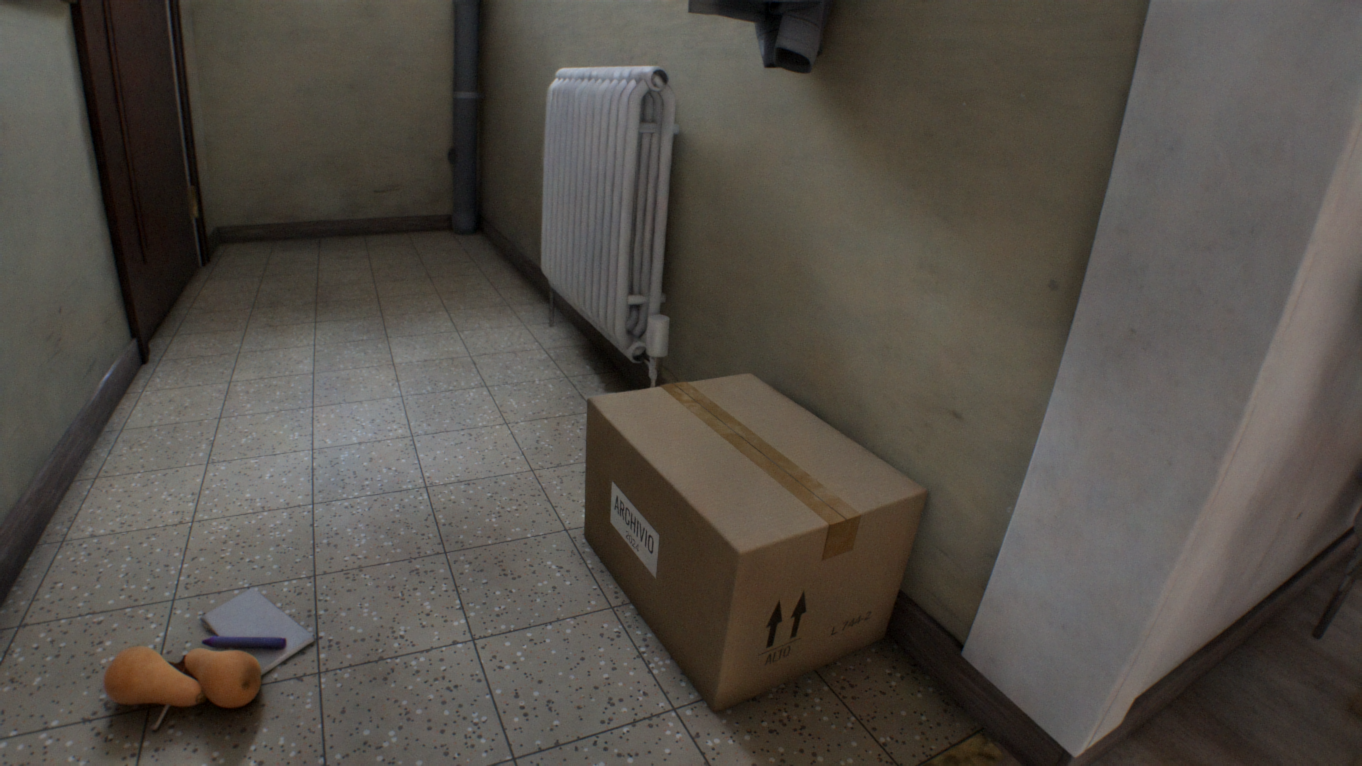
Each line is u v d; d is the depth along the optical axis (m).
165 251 1.876
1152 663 0.654
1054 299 0.666
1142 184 0.546
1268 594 0.934
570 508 1.175
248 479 1.141
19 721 0.642
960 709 0.813
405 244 2.854
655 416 0.965
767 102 1.072
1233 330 0.493
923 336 0.842
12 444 0.891
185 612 0.832
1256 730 0.777
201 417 1.326
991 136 0.706
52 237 1.092
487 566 1.010
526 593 0.964
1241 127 0.465
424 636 0.861
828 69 0.930
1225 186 0.483
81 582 0.850
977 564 0.795
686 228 1.369
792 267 1.073
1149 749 0.752
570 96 1.532
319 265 2.470
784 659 0.818
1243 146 0.466
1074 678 0.656
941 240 0.795
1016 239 0.698
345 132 2.785
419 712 0.747
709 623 0.771
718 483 0.815
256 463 1.191
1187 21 0.487
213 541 0.974
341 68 2.673
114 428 1.244
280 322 1.880
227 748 0.661
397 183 2.977
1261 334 0.473
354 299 2.120
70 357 1.133
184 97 2.142
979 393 0.771
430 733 0.722
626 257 1.356
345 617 0.871
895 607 0.919
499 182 2.780
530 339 1.905
